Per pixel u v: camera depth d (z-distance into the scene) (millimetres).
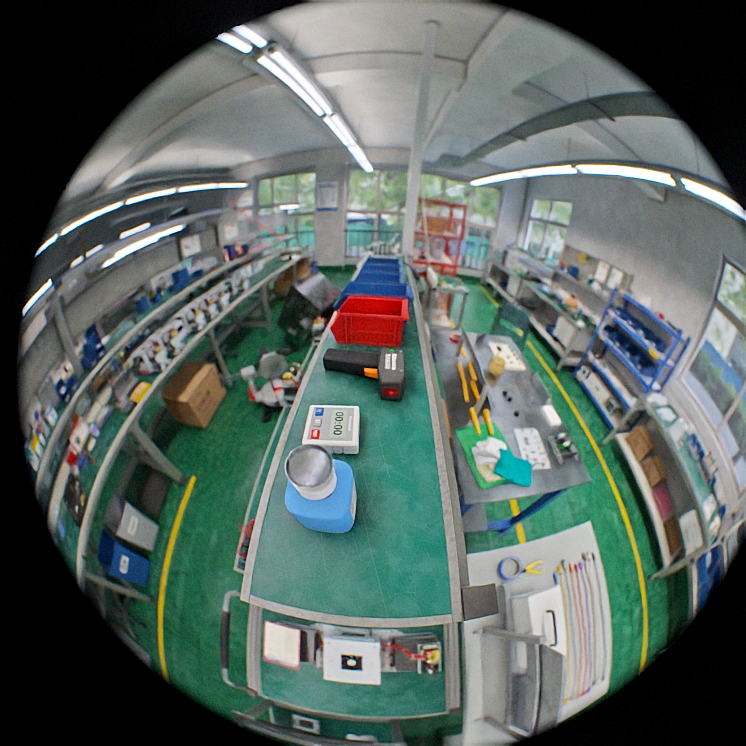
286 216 3910
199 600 640
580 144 1284
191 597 624
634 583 692
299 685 200
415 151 901
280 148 3023
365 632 405
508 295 4791
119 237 2440
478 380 1285
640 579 688
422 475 290
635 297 1864
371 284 627
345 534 221
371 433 335
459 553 256
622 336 2120
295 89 555
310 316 2524
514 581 569
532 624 341
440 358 1415
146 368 1114
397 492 269
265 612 406
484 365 1404
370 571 191
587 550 605
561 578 538
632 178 699
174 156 1288
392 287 635
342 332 492
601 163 874
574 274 3064
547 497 982
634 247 1754
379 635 417
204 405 1757
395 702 192
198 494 1271
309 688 199
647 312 1529
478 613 150
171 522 996
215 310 1796
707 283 689
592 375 2588
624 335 2173
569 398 2583
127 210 1906
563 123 805
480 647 376
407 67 671
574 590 478
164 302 1361
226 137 1616
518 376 1268
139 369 1111
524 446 943
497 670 278
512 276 4198
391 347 512
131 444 1085
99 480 429
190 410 1591
